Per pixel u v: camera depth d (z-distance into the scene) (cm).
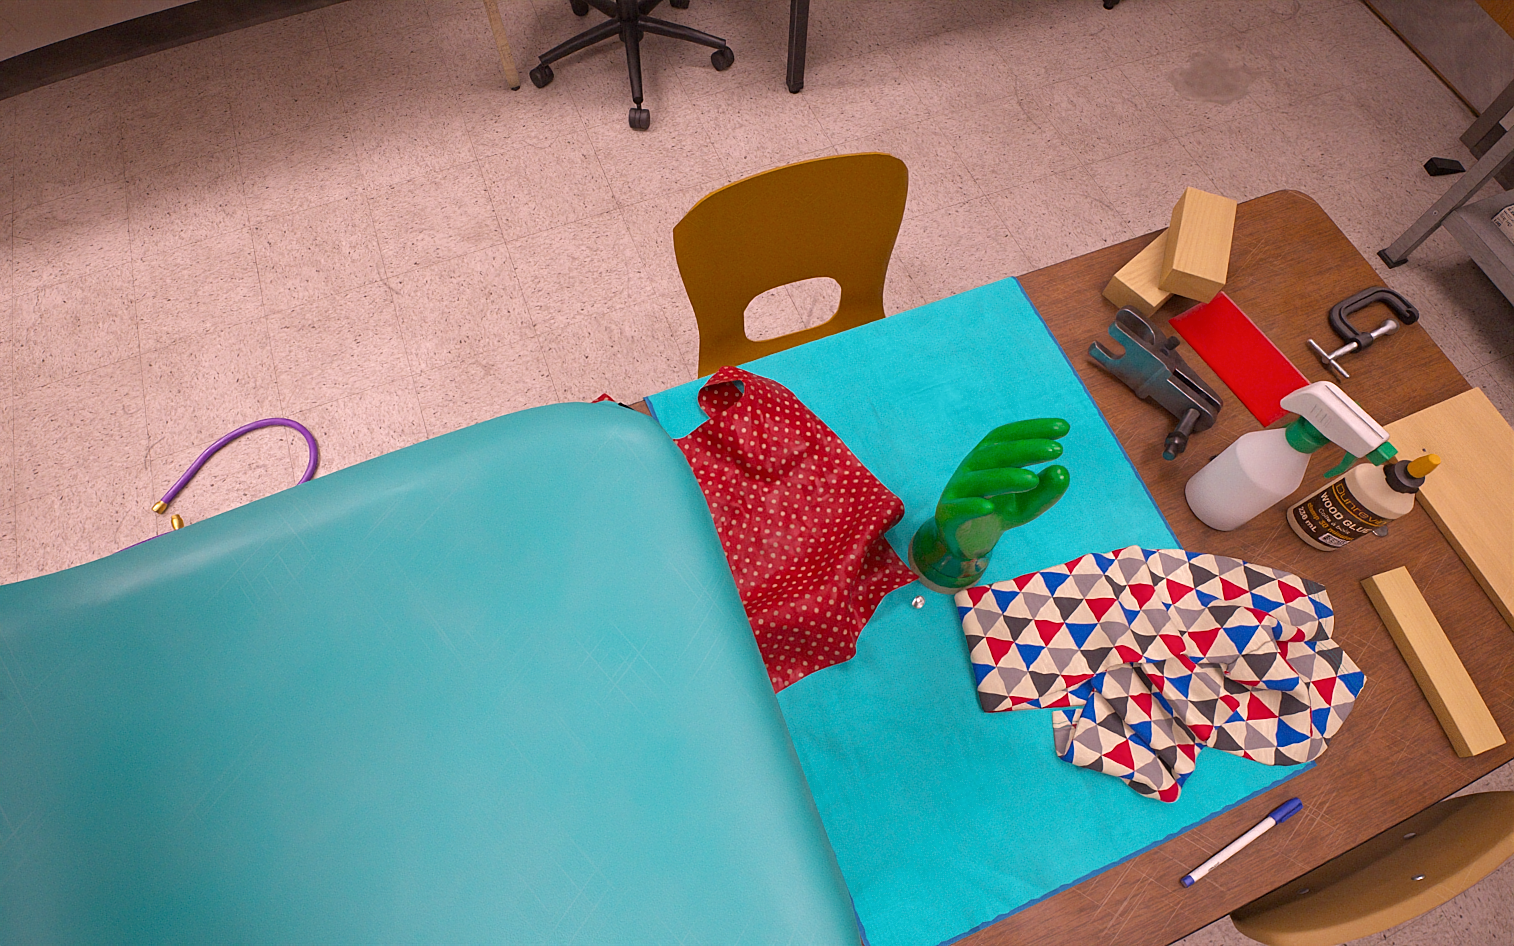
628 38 207.7
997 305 98.3
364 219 198.7
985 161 207.1
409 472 44.1
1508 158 162.2
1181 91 218.2
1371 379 94.6
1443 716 77.9
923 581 83.6
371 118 212.5
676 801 37.6
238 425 175.5
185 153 207.7
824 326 133.3
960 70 220.6
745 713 39.8
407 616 41.5
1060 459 90.0
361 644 41.1
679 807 37.5
